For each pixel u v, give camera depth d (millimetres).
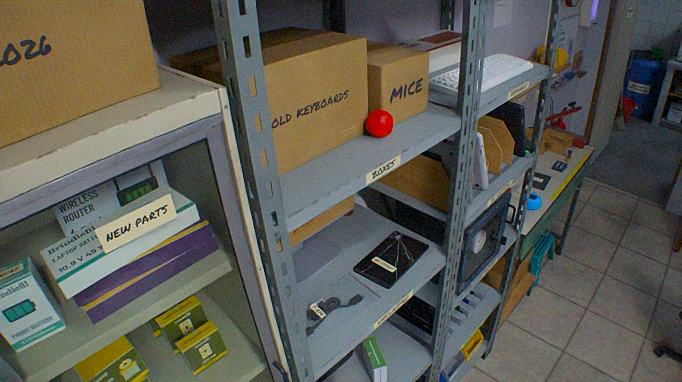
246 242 595
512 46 2048
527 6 2033
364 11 1197
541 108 1385
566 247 2847
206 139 488
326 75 722
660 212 3131
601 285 2500
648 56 4542
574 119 3470
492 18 1790
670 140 4306
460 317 1706
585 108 3354
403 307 1734
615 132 4497
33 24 349
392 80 834
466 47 870
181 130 451
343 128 806
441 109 966
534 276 2395
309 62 682
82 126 398
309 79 696
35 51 359
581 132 3471
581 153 2268
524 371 2024
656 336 2104
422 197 1233
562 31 2549
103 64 421
